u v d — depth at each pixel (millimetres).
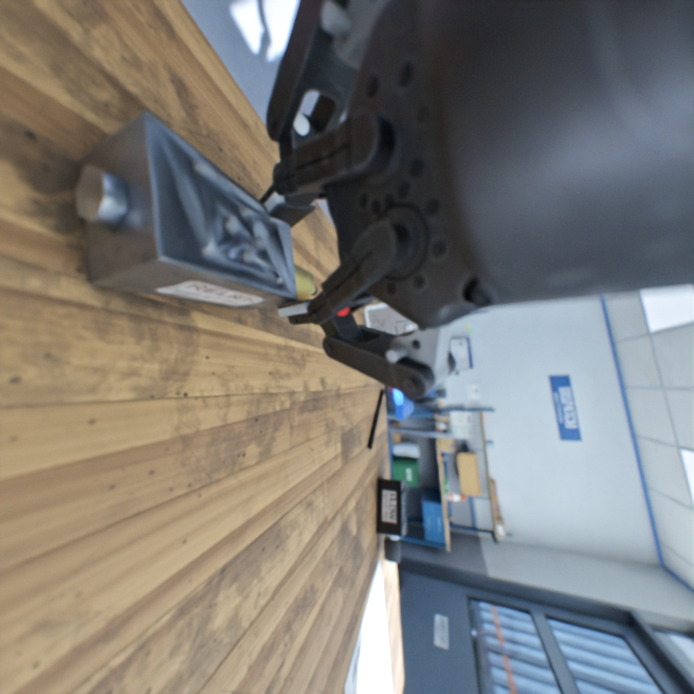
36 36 78
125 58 101
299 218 133
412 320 78
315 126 100
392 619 397
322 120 100
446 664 1973
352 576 266
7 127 70
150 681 89
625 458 2953
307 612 183
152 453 97
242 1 1534
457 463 3627
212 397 125
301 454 196
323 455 230
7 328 67
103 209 70
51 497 71
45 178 76
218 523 121
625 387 3018
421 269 69
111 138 76
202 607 110
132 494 90
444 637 2182
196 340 119
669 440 2492
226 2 1393
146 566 91
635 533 2835
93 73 91
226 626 120
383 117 59
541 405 3338
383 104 62
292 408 190
